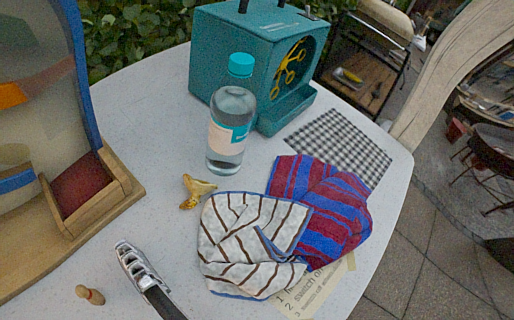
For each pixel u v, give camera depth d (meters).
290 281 0.320
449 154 2.034
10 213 0.286
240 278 0.302
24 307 0.238
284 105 0.589
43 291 0.249
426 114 0.524
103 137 0.449
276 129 0.507
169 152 0.459
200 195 0.398
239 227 0.368
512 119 2.231
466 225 1.447
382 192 0.494
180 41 0.892
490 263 1.259
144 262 0.292
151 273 0.279
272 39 0.356
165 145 0.467
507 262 1.248
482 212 1.574
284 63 0.499
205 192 0.391
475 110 2.081
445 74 0.422
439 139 2.145
